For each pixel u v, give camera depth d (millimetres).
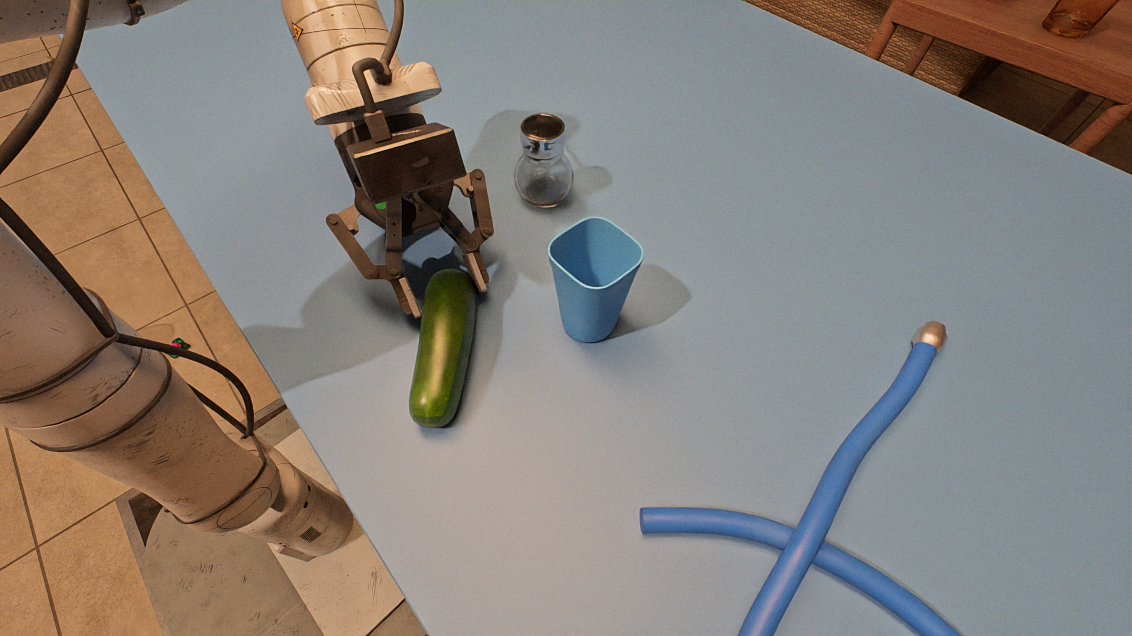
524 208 537
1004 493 374
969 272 496
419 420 373
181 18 756
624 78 683
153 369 364
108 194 1610
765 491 372
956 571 344
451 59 703
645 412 406
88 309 298
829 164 587
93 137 1771
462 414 403
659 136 612
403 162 309
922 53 1385
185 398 400
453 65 695
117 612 962
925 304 473
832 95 668
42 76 1975
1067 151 608
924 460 388
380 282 477
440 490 369
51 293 285
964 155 601
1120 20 886
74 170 1672
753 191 558
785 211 541
